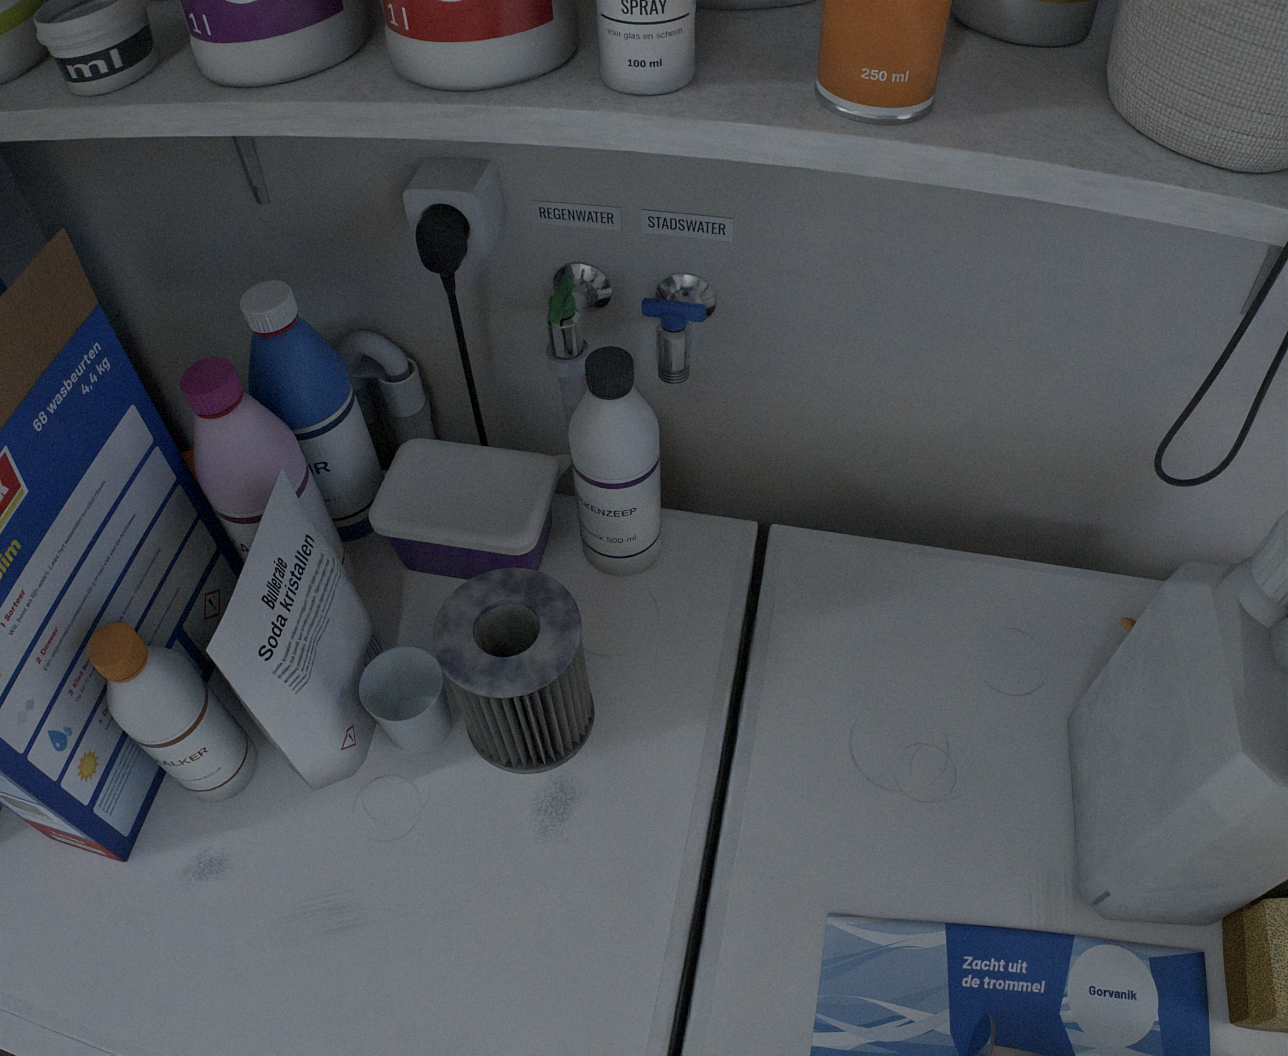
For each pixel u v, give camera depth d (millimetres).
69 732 613
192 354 983
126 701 604
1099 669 788
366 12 407
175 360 996
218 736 676
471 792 732
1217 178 342
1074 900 670
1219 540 911
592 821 718
